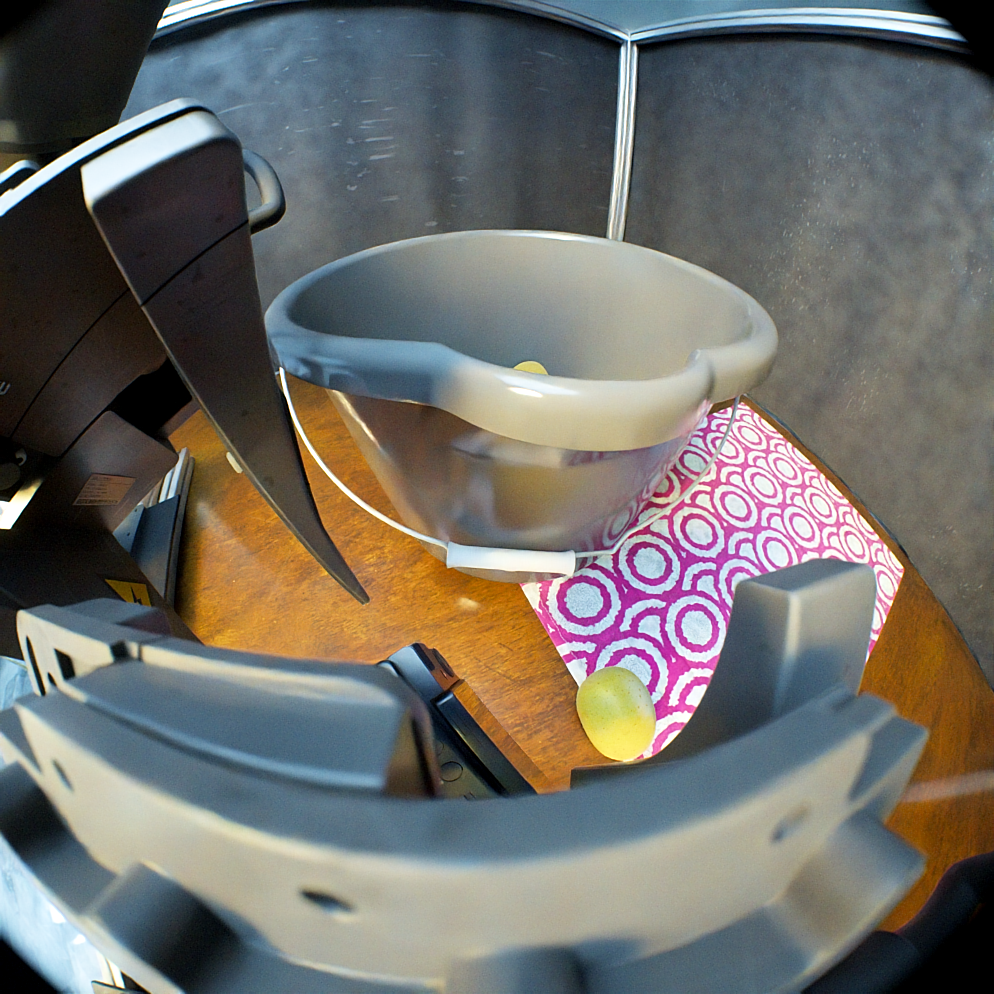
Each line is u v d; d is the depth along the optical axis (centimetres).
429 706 9.4
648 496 22.9
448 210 53.4
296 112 29.5
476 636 28.7
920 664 17.7
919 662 17.9
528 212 58.7
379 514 22.8
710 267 51.0
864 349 29.6
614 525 23.3
